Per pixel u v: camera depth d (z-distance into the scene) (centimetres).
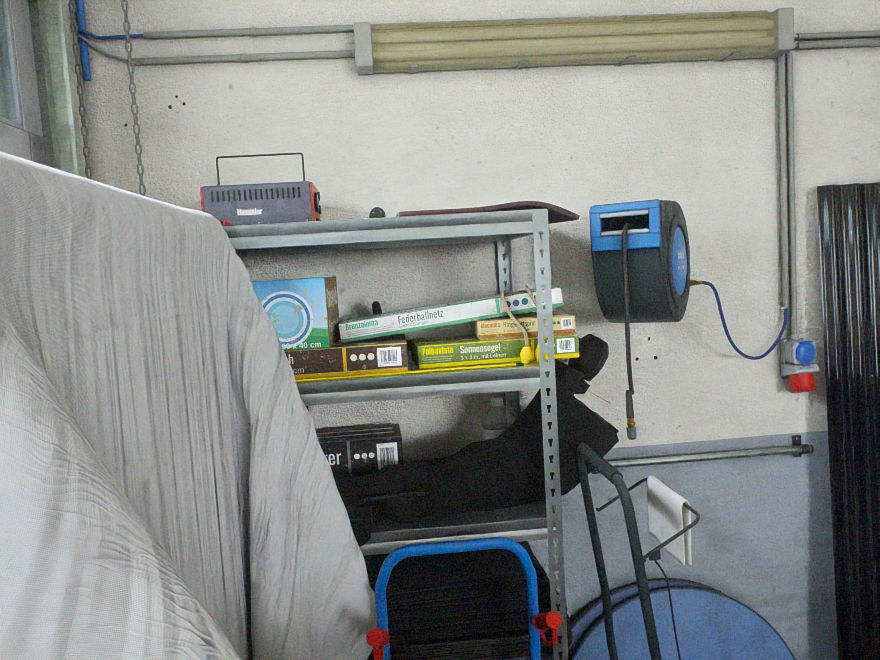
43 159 160.6
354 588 161.3
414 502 172.5
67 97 163.4
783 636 233.1
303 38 206.1
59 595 44.7
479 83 210.7
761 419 226.6
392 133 210.0
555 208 164.2
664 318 189.6
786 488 228.8
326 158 209.0
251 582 149.5
